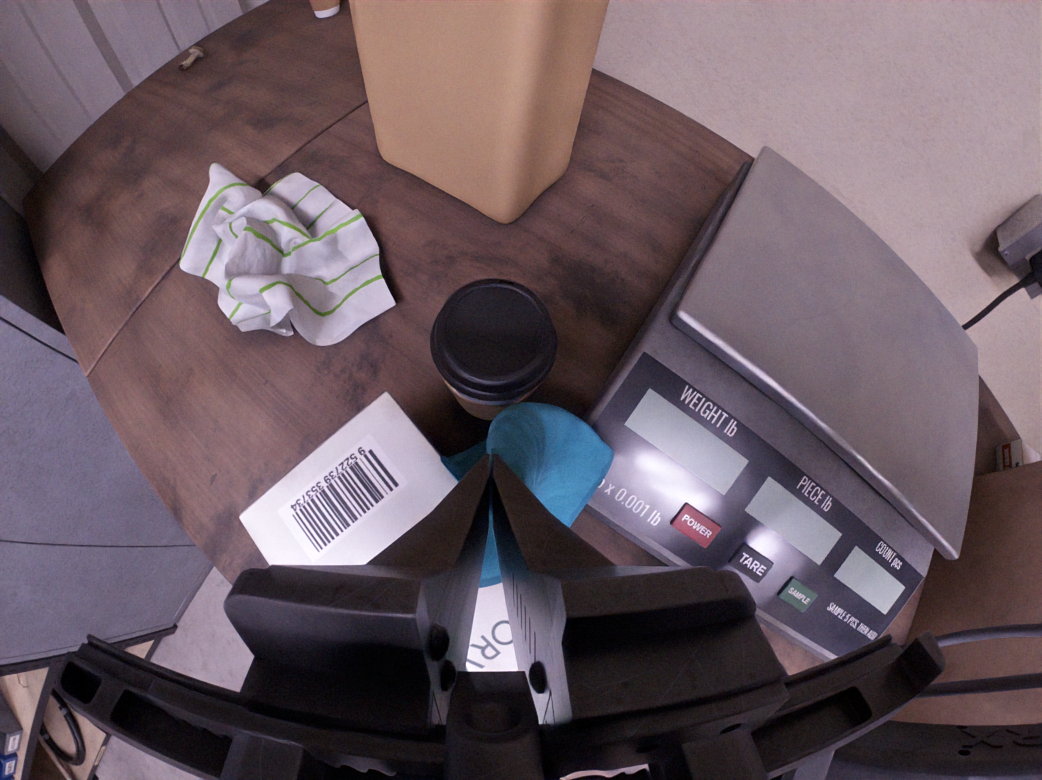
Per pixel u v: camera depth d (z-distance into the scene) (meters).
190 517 0.244
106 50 0.332
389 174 0.359
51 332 0.295
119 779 0.584
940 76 0.192
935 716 0.164
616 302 0.334
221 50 0.446
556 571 0.063
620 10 0.366
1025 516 0.184
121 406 0.261
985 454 0.336
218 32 0.474
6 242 0.261
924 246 0.344
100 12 0.268
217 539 0.242
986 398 0.366
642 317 0.332
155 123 0.379
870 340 0.219
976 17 0.115
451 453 0.283
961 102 0.193
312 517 0.168
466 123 0.262
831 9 0.223
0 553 0.263
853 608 0.211
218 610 0.932
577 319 0.325
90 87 0.350
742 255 0.225
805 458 0.219
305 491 0.171
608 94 0.437
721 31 0.322
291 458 0.269
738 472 0.224
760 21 0.285
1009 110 0.152
